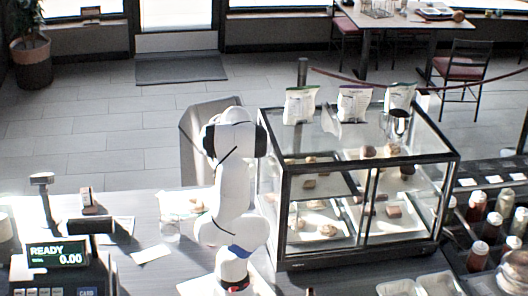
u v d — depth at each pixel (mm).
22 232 2524
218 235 2014
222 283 2142
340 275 2410
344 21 6222
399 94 2435
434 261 2491
